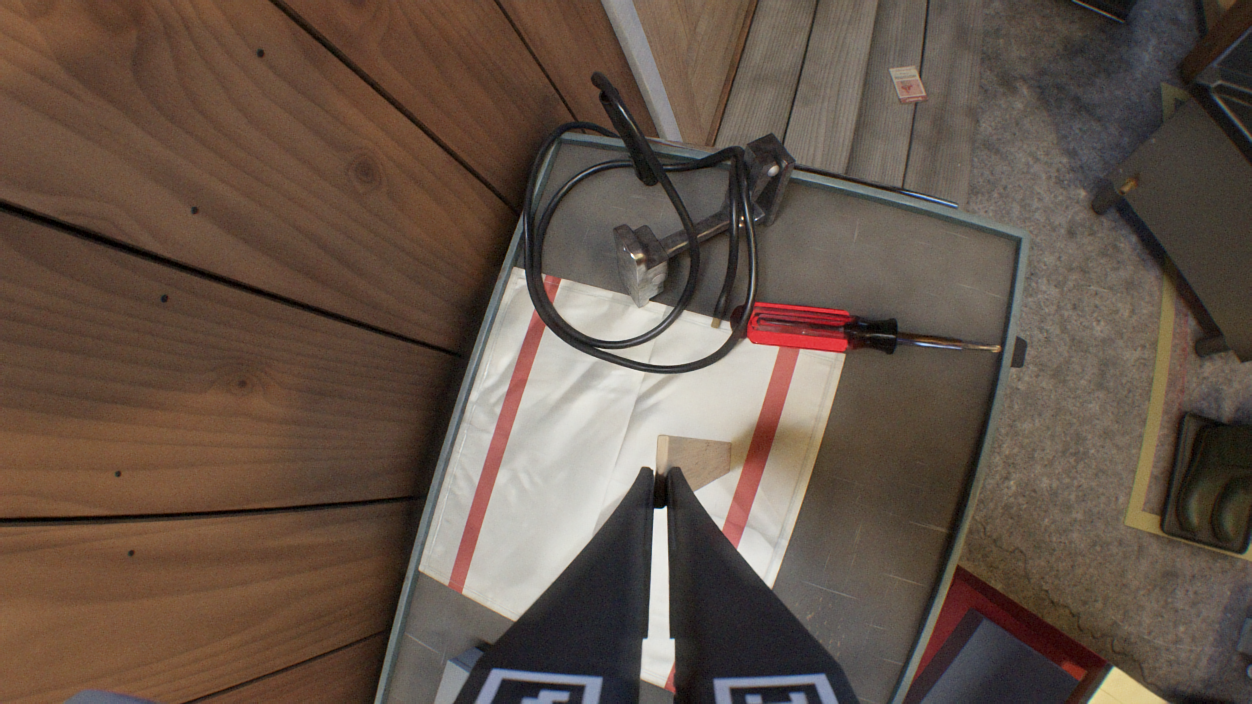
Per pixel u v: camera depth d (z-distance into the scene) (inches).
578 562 3.91
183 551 10.81
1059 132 48.81
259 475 12.91
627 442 18.09
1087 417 44.16
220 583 12.04
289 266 12.37
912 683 39.99
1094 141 47.39
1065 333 46.10
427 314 18.26
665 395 18.00
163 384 9.73
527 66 19.00
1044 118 49.53
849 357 16.59
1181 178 32.24
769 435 16.85
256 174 10.67
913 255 16.48
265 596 13.71
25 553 6.92
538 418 19.11
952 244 16.15
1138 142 45.63
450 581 19.04
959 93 46.18
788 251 17.68
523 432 19.18
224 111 9.36
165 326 9.50
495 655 2.58
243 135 10.01
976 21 46.59
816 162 42.14
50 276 6.87
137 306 8.77
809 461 16.37
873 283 16.72
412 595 19.46
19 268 6.27
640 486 6.19
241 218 10.66
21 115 5.58
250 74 9.60
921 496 15.25
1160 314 42.86
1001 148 50.67
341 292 14.31
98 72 6.59
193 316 10.12
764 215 17.48
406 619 19.39
